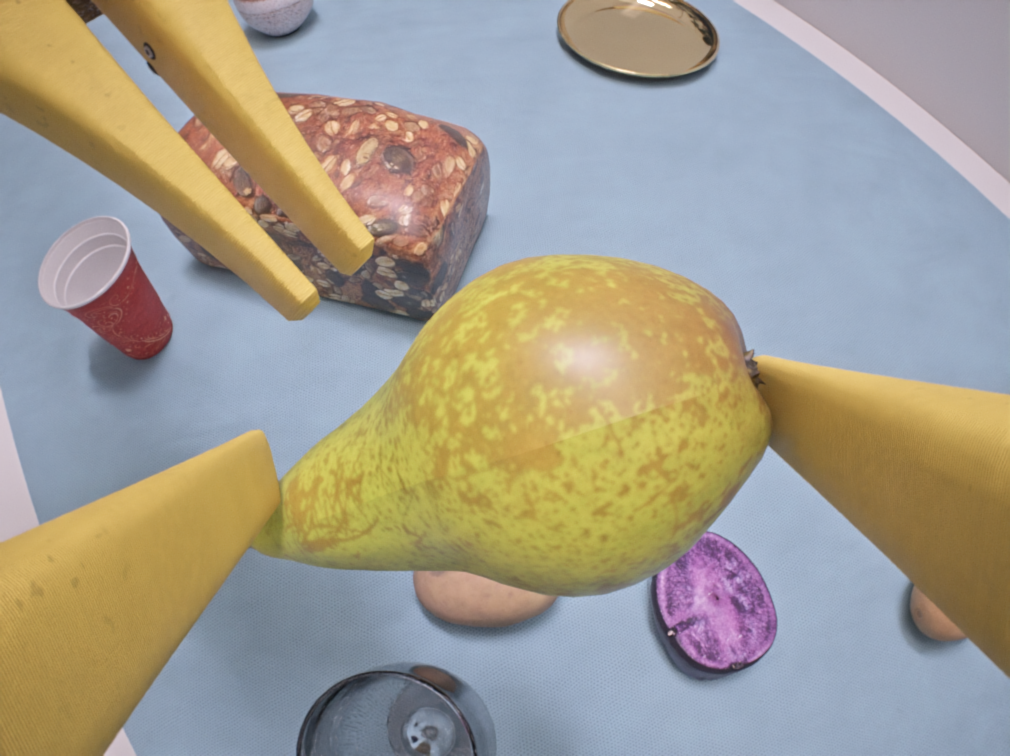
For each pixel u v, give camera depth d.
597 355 0.083
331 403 0.474
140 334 0.462
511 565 0.092
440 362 0.091
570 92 0.619
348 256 0.102
